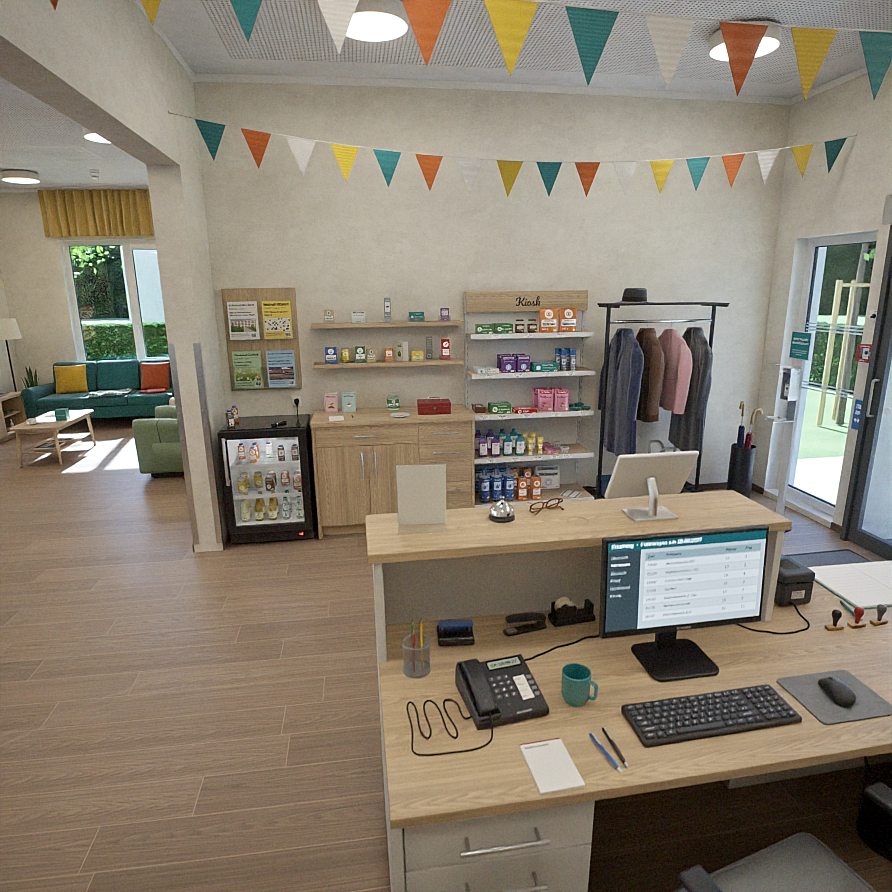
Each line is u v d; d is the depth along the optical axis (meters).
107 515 4.974
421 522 1.849
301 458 4.207
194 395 3.978
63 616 3.405
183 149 3.711
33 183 7.693
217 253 4.308
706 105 4.566
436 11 1.739
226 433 4.083
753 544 1.662
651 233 4.755
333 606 3.499
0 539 4.496
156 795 2.172
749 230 4.872
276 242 4.351
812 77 1.962
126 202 8.208
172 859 1.919
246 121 4.121
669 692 1.605
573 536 1.753
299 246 4.382
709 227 4.815
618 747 1.414
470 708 1.516
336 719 2.568
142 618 3.382
